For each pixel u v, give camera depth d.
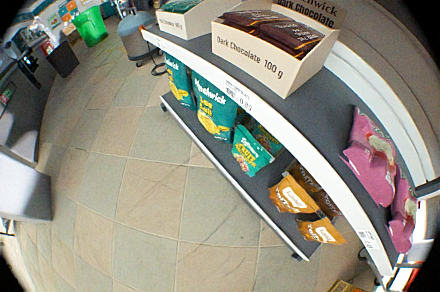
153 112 0.755
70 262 0.352
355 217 0.117
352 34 0.130
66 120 0.792
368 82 0.167
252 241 0.482
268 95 0.187
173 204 0.553
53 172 0.595
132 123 0.730
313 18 0.157
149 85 0.860
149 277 0.403
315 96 0.190
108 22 2.609
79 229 0.462
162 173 0.609
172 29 0.277
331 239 0.249
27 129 0.556
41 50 0.804
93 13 1.049
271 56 0.152
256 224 0.512
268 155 0.325
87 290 0.289
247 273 0.420
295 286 0.363
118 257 0.431
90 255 0.408
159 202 0.555
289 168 0.429
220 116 0.369
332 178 0.134
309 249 0.344
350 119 0.172
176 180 0.596
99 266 0.389
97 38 1.470
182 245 0.479
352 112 0.179
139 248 0.462
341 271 0.344
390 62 0.093
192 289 0.389
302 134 0.160
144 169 0.617
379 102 0.159
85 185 0.573
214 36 0.201
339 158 0.145
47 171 0.594
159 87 0.844
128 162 0.632
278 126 0.173
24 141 0.490
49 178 0.543
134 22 0.630
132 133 0.702
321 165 0.142
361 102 0.193
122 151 0.658
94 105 0.825
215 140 0.527
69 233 0.439
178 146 0.664
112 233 0.480
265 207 0.423
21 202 0.231
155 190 0.577
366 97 0.185
